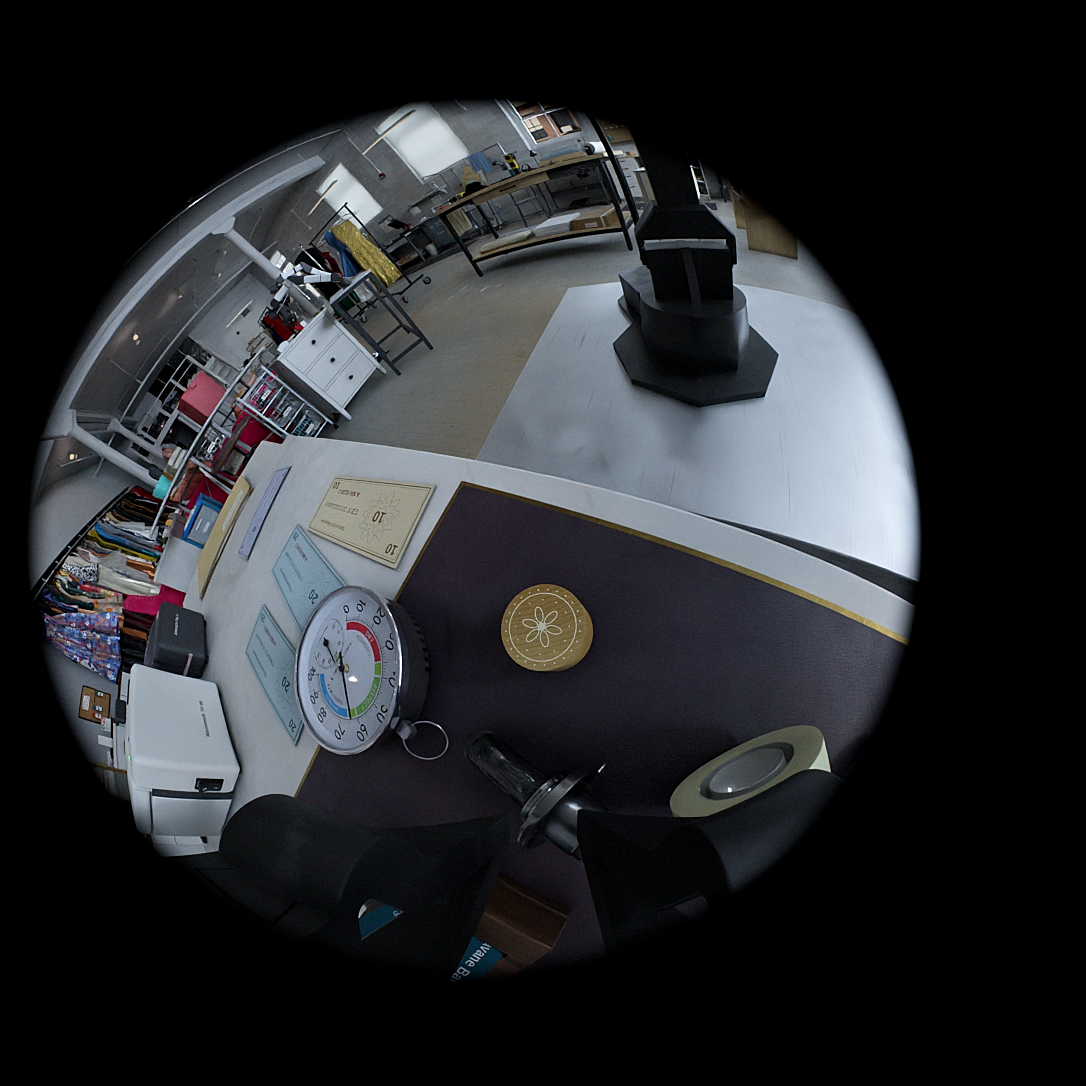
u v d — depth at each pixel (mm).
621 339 318
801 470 167
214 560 549
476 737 114
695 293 175
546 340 403
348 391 2151
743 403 216
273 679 228
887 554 94
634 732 98
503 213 3638
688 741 85
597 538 141
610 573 131
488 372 1559
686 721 89
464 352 1807
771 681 76
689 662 99
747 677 83
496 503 180
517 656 113
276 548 320
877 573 104
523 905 67
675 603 111
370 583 208
